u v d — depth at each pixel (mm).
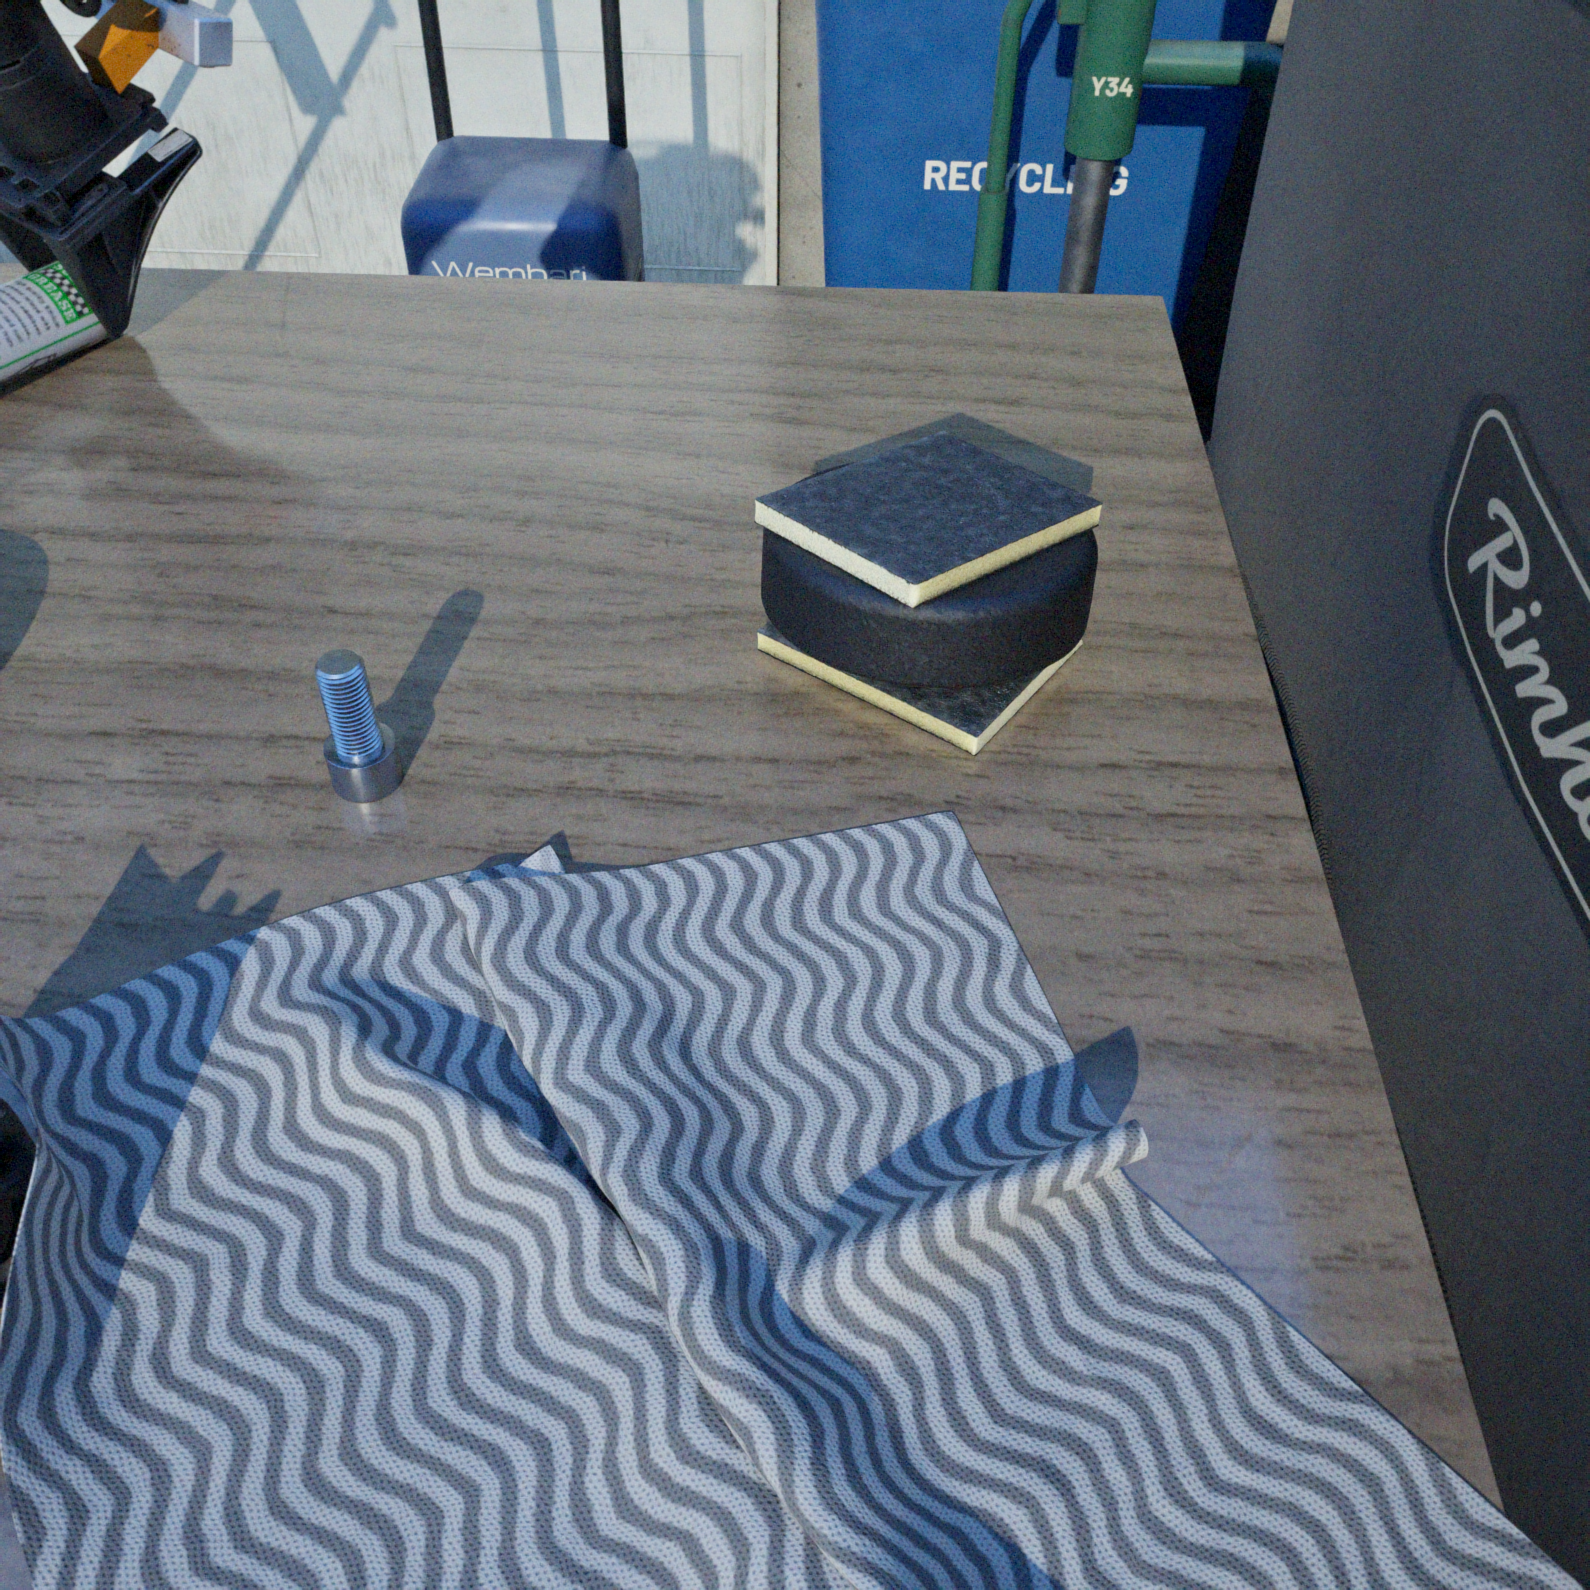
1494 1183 651
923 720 685
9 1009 575
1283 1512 451
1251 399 1077
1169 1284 501
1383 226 804
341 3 2259
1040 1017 576
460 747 678
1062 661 720
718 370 909
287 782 661
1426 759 718
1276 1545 444
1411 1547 445
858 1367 477
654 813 651
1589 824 553
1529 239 613
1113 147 1306
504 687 707
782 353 924
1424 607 732
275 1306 491
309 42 2300
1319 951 602
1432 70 733
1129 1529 447
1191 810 656
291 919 605
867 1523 426
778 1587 420
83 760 669
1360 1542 445
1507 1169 637
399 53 2305
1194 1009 581
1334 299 888
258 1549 440
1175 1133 543
